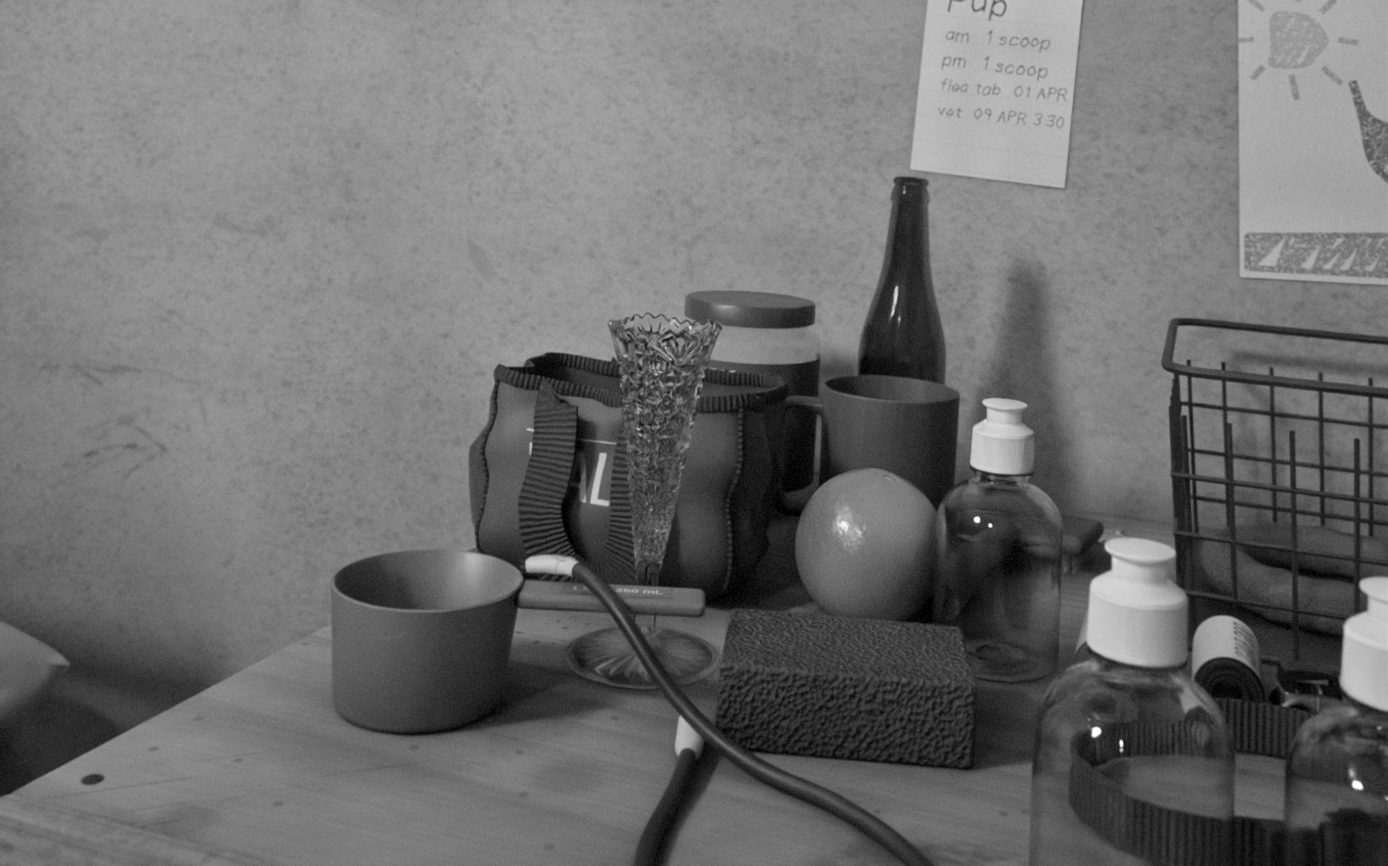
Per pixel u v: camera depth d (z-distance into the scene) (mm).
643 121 1144
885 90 1085
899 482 736
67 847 482
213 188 1264
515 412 774
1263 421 977
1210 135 1009
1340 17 990
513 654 666
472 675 583
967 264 1051
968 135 1061
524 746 570
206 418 1238
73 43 1330
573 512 745
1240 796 566
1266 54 1003
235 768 535
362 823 500
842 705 577
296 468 1205
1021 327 1034
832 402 828
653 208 1133
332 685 592
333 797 518
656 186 1134
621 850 493
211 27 1284
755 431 751
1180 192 1011
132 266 1281
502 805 520
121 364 1272
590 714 604
